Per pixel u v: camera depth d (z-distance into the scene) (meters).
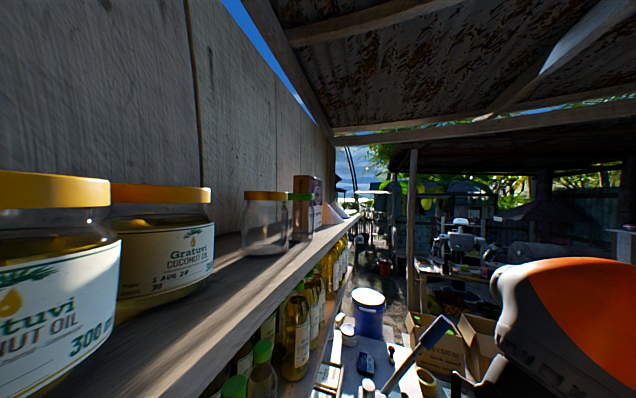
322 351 0.627
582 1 0.989
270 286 0.220
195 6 0.466
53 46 0.292
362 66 1.205
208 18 0.494
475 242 3.340
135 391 0.118
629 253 2.674
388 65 1.215
